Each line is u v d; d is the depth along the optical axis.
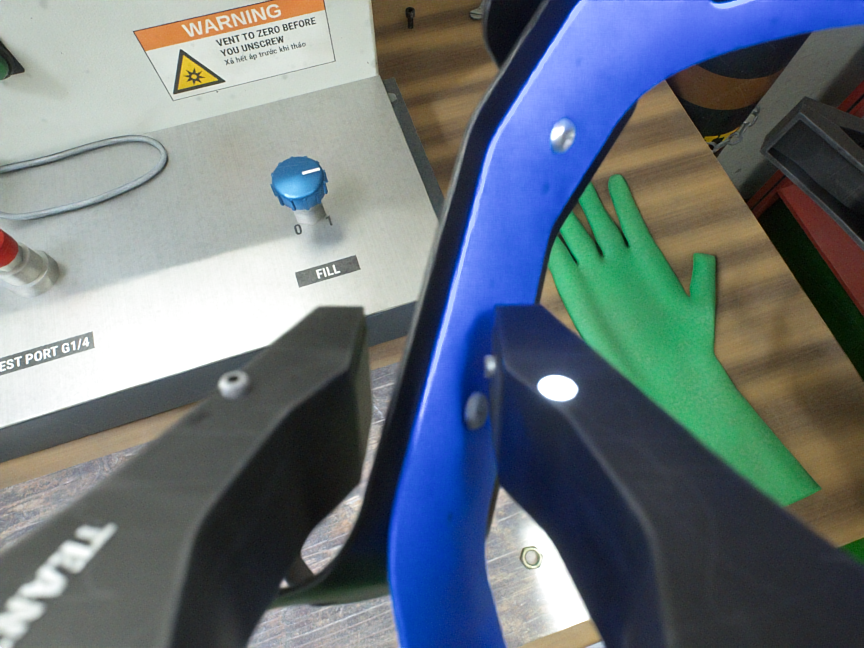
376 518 0.089
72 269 0.396
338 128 0.444
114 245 0.403
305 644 0.367
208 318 0.382
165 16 0.365
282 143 0.439
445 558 0.102
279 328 0.379
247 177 0.426
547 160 0.123
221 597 0.065
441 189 0.506
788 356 0.446
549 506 0.084
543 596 0.378
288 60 0.425
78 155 0.434
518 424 0.085
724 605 0.050
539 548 0.389
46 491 0.404
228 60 0.408
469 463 0.110
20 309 0.384
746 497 0.061
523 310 0.099
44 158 0.427
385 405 0.428
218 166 0.430
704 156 0.520
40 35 0.351
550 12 0.106
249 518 0.069
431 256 0.097
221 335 0.377
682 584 0.052
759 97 0.700
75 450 0.417
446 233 0.099
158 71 0.398
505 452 0.091
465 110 0.541
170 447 0.070
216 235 0.407
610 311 0.455
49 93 0.387
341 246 0.403
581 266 0.468
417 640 0.085
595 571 0.072
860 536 0.395
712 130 0.738
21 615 0.050
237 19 0.382
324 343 0.091
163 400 0.401
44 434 0.387
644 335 0.447
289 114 0.450
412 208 0.416
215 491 0.063
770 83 0.680
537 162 0.121
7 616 0.050
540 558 0.380
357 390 0.091
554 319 0.096
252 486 0.069
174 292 0.389
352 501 0.401
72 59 0.371
